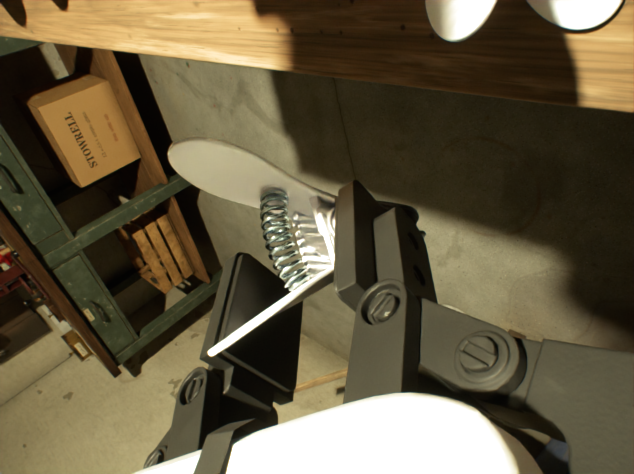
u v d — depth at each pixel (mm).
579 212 972
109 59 1680
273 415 125
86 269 1864
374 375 77
